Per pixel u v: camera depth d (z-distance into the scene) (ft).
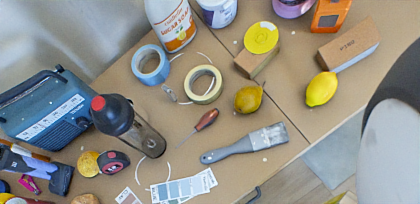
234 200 1.942
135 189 2.141
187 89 2.058
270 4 2.070
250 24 2.090
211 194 1.989
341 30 1.919
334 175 4.128
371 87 1.821
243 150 1.925
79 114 2.095
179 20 1.962
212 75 2.098
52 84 1.930
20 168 1.859
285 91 1.957
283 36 2.014
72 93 1.903
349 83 1.858
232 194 1.951
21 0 1.870
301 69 1.949
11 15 1.896
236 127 2.009
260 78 2.014
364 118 0.295
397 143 0.195
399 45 1.822
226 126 2.029
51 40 2.043
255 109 1.896
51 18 1.963
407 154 0.185
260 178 1.918
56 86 1.921
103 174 2.229
